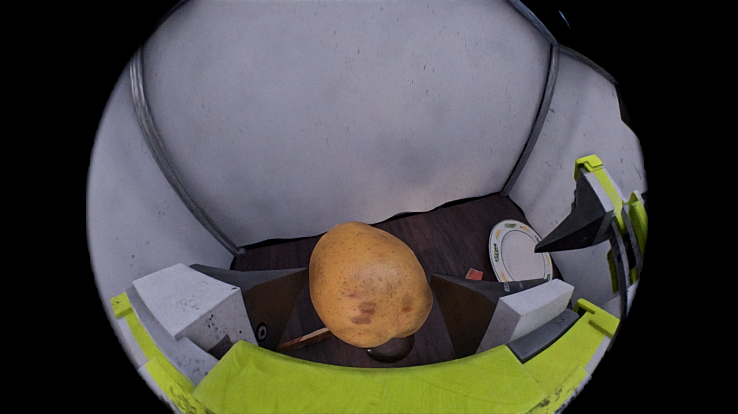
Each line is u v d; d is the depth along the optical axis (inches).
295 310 12.23
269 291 2.14
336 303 2.90
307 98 8.33
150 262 4.30
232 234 14.47
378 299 2.83
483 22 5.01
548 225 14.20
